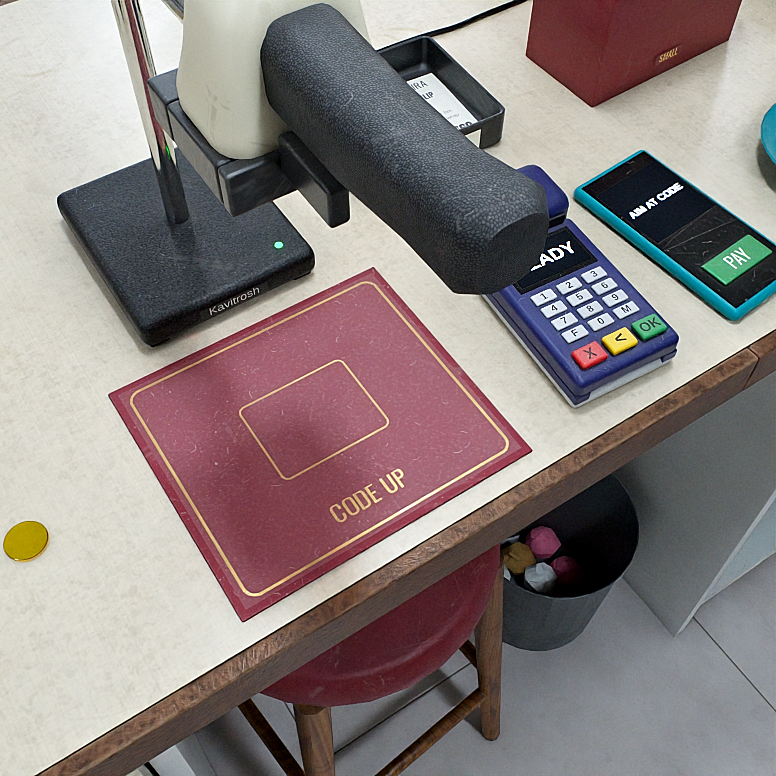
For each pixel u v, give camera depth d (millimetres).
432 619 825
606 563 1434
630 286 620
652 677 1429
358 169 314
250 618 517
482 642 1056
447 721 1184
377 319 635
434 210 283
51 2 846
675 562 1355
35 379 608
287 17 335
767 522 1460
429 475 566
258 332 628
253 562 533
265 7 334
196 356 617
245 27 333
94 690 493
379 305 642
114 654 505
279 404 595
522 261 293
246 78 344
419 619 824
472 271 284
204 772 863
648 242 667
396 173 297
